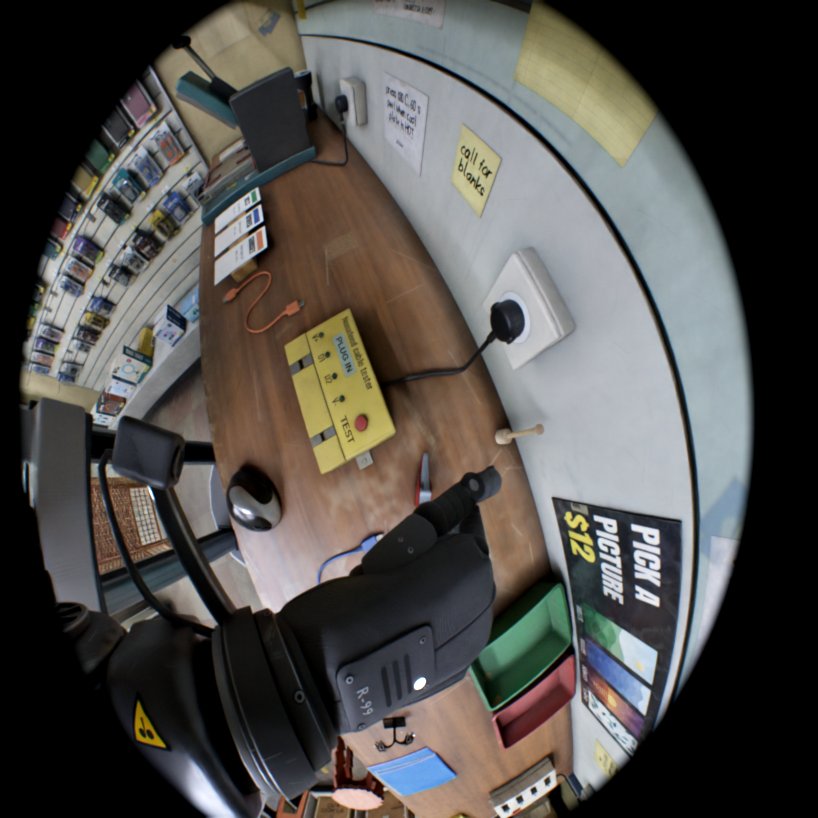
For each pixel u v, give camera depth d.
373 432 0.288
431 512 0.105
